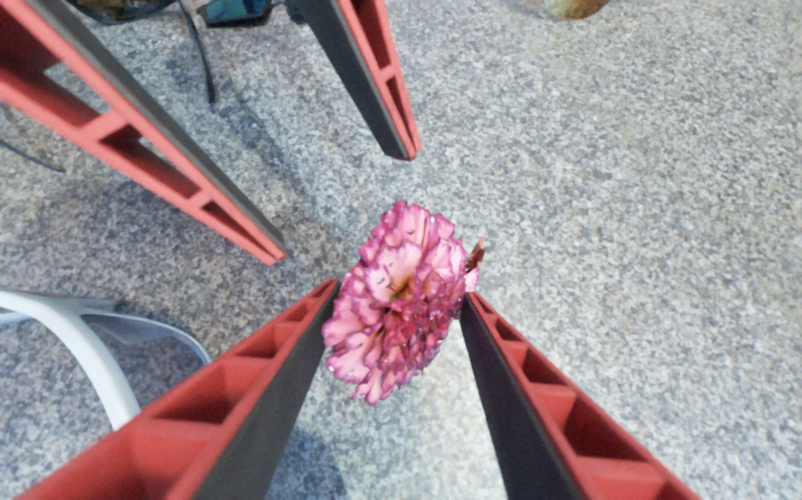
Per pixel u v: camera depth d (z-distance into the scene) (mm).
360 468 134
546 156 195
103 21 219
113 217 171
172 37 221
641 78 222
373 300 77
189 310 155
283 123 198
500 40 231
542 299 163
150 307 155
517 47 229
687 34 241
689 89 220
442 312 86
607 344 156
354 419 141
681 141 203
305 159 189
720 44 238
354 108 204
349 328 77
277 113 200
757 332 161
